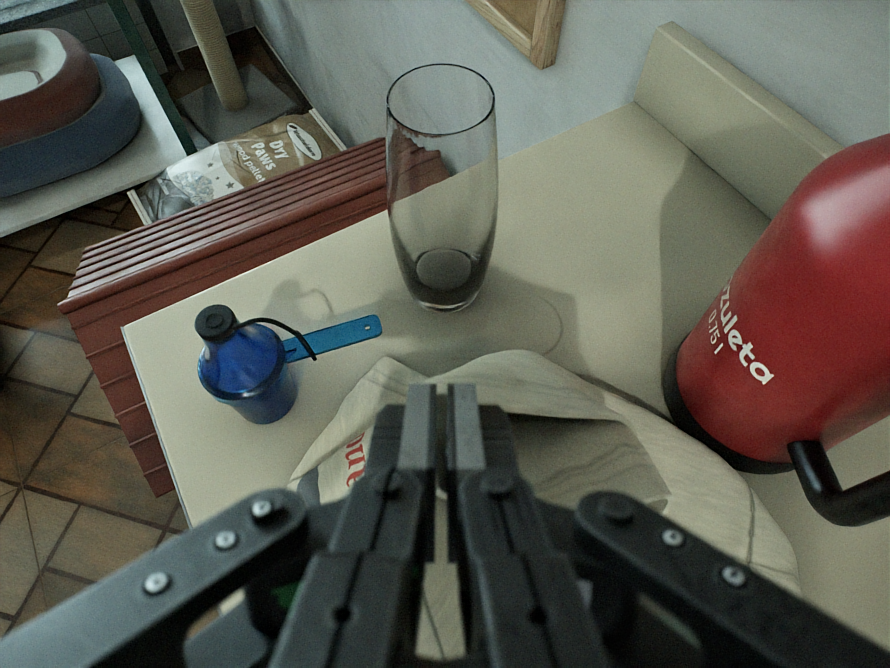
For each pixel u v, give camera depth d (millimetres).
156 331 410
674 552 82
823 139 392
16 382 1402
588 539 87
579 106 639
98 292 888
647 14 500
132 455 1302
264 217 1010
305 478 321
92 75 1452
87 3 1711
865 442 358
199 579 77
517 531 86
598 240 442
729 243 437
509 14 653
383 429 122
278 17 1676
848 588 317
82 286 952
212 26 1609
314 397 382
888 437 359
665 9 481
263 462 360
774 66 420
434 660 68
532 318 408
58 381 1401
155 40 1925
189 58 1969
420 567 98
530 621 65
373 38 1091
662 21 489
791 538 330
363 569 72
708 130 461
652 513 89
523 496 93
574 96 639
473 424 116
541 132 729
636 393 378
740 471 350
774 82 425
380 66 1125
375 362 394
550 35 604
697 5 453
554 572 71
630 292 417
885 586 317
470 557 82
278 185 1161
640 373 385
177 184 1383
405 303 417
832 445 307
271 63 2002
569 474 174
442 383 155
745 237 440
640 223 449
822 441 295
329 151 1473
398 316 412
